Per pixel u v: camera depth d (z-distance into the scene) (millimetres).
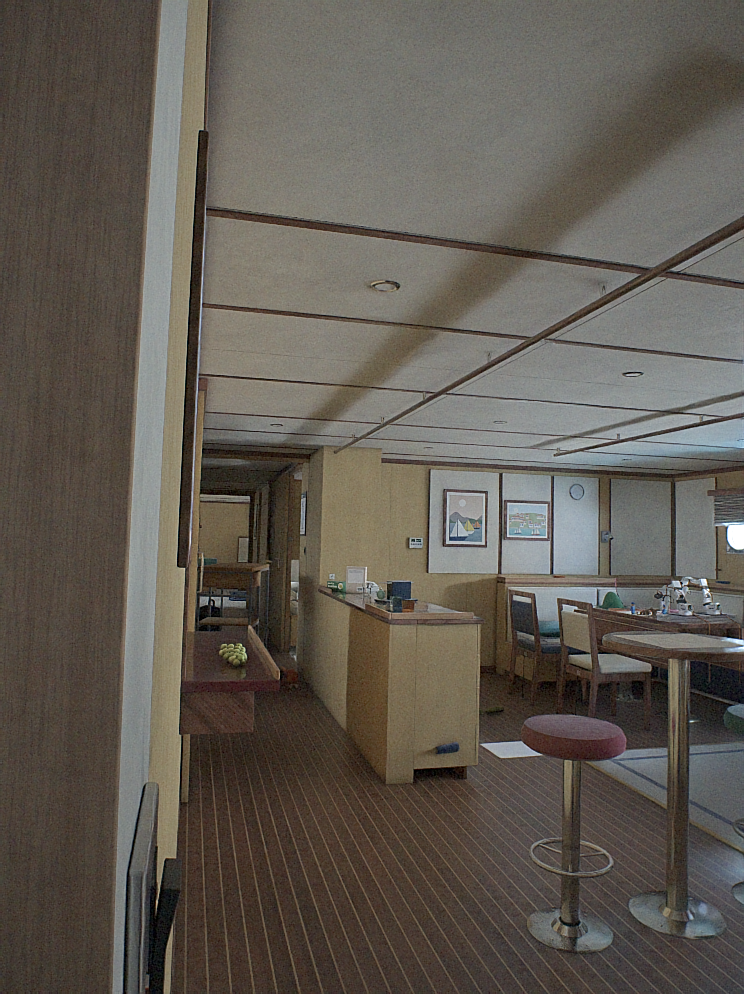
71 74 175
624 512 7238
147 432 217
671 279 1979
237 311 2378
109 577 169
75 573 168
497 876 2634
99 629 168
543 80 1134
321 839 2929
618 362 2912
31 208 171
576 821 2269
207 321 2498
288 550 7721
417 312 2342
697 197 1503
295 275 2035
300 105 1221
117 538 170
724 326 2387
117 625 169
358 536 5824
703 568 6905
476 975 2015
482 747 4309
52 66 174
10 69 171
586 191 1496
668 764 2409
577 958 2107
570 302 2200
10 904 159
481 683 6256
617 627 5483
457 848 2873
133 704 205
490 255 1854
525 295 2149
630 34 1020
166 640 496
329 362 3048
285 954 2098
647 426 4470
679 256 1679
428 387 3499
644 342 2610
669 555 7337
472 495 6817
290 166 1428
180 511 755
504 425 4588
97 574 169
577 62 1087
